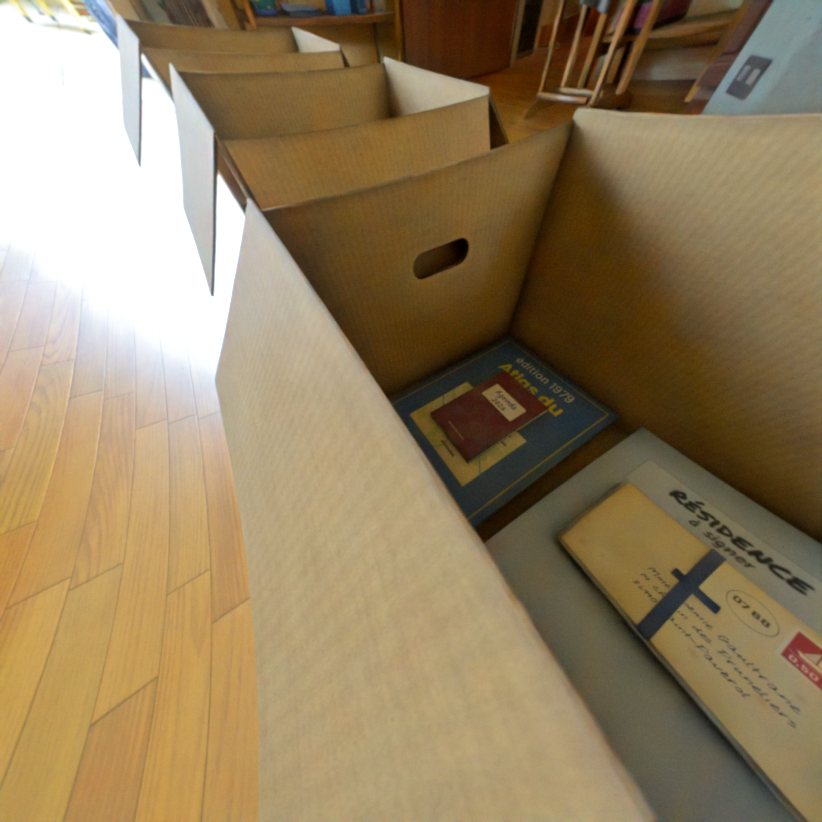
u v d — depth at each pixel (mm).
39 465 418
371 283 280
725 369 274
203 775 251
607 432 401
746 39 1058
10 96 1469
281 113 497
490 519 336
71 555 348
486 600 60
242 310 202
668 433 348
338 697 96
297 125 513
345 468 101
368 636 87
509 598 57
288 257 148
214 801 244
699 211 243
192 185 404
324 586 107
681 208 250
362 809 84
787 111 688
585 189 301
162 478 396
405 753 74
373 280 279
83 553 348
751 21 1045
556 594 259
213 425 444
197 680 279
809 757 206
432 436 379
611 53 1168
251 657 283
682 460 331
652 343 311
